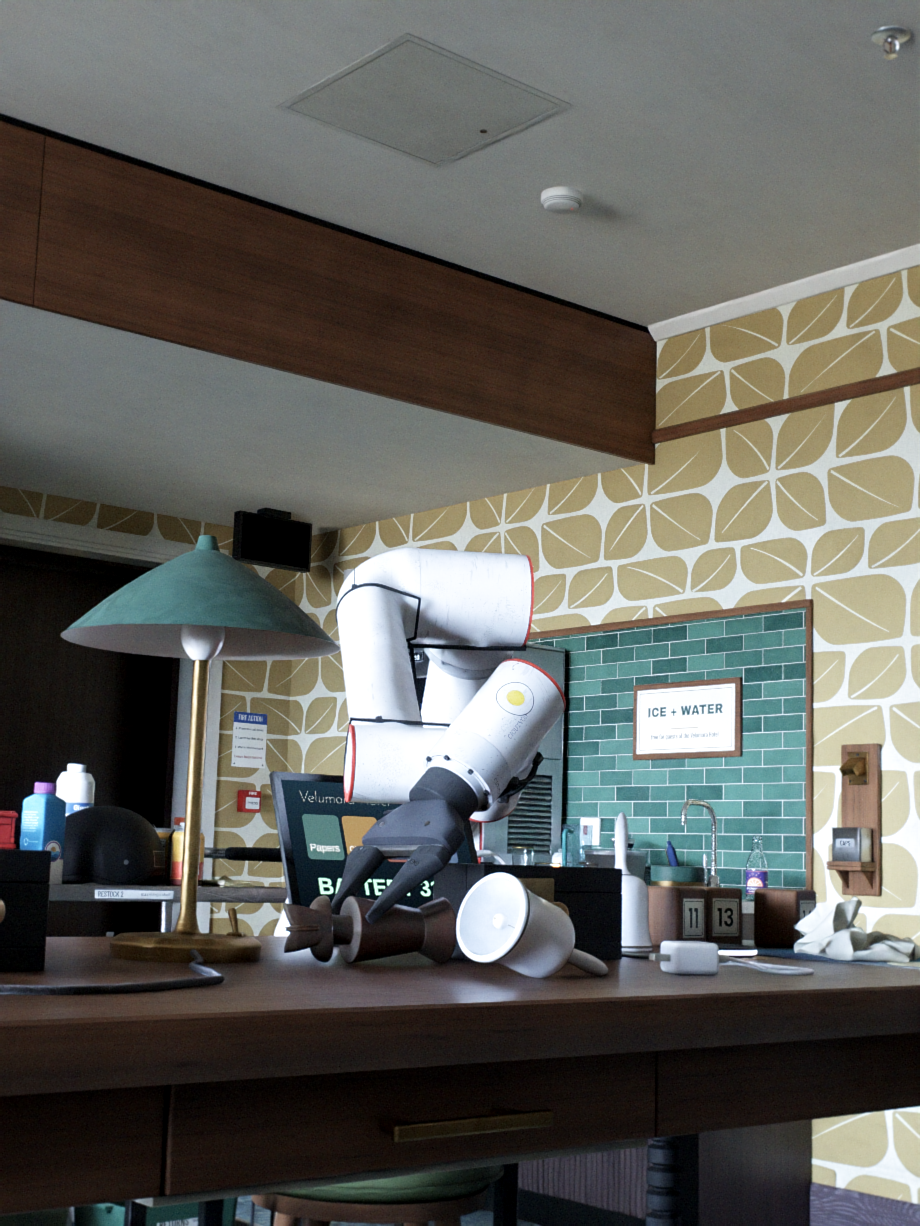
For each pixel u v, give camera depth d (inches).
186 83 152.01
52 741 257.50
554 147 163.07
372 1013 42.01
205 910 255.95
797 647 192.79
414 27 140.45
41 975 48.90
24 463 226.99
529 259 193.52
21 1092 36.44
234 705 263.68
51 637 259.01
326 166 169.29
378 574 79.14
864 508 188.44
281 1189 44.88
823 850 187.16
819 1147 182.88
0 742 251.97
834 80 147.45
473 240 188.16
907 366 186.27
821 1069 59.38
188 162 169.39
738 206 176.12
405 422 199.37
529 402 200.68
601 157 165.03
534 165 167.43
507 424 197.99
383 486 234.00
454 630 80.19
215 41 143.97
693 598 206.52
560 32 140.50
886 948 69.74
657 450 214.26
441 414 195.28
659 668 208.89
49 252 160.83
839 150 161.69
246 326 174.95
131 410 197.91
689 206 176.54
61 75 151.22
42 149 161.36
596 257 192.20
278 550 251.61
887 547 185.43
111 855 127.73
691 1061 55.09
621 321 213.32
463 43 142.92
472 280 196.47
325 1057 41.36
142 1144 41.90
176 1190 42.31
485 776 61.71
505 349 198.91
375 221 183.48
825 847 187.00
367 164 168.48
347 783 67.01
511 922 55.34
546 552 228.02
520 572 80.45
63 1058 36.60
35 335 170.13
